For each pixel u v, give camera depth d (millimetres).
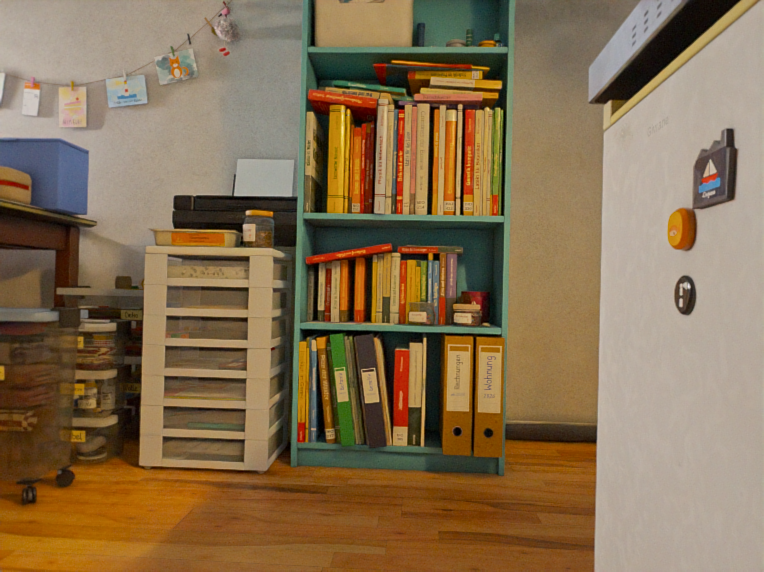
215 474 1617
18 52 2274
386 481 1593
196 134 2230
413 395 1688
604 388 841
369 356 1654
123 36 2251
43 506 1355
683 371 597
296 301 1704
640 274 717
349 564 1106
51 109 2264
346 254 1727
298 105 2209
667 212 644
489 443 1597
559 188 2150
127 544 1167
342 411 1663
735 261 505
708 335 548
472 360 1608
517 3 2166
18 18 2276
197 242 1656
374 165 1796
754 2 488
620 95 885
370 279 1918
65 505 1364
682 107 614
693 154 586
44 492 1445
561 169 2150
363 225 1857
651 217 688
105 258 2245
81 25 2261
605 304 846
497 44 1732
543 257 2150
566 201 2148
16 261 2266
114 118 2249
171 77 2229
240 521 1296
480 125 1685
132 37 2249
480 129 1685
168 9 2242
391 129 1698
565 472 1714
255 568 1081
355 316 1791
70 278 2152
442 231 1906
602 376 852
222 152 2224
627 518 740
